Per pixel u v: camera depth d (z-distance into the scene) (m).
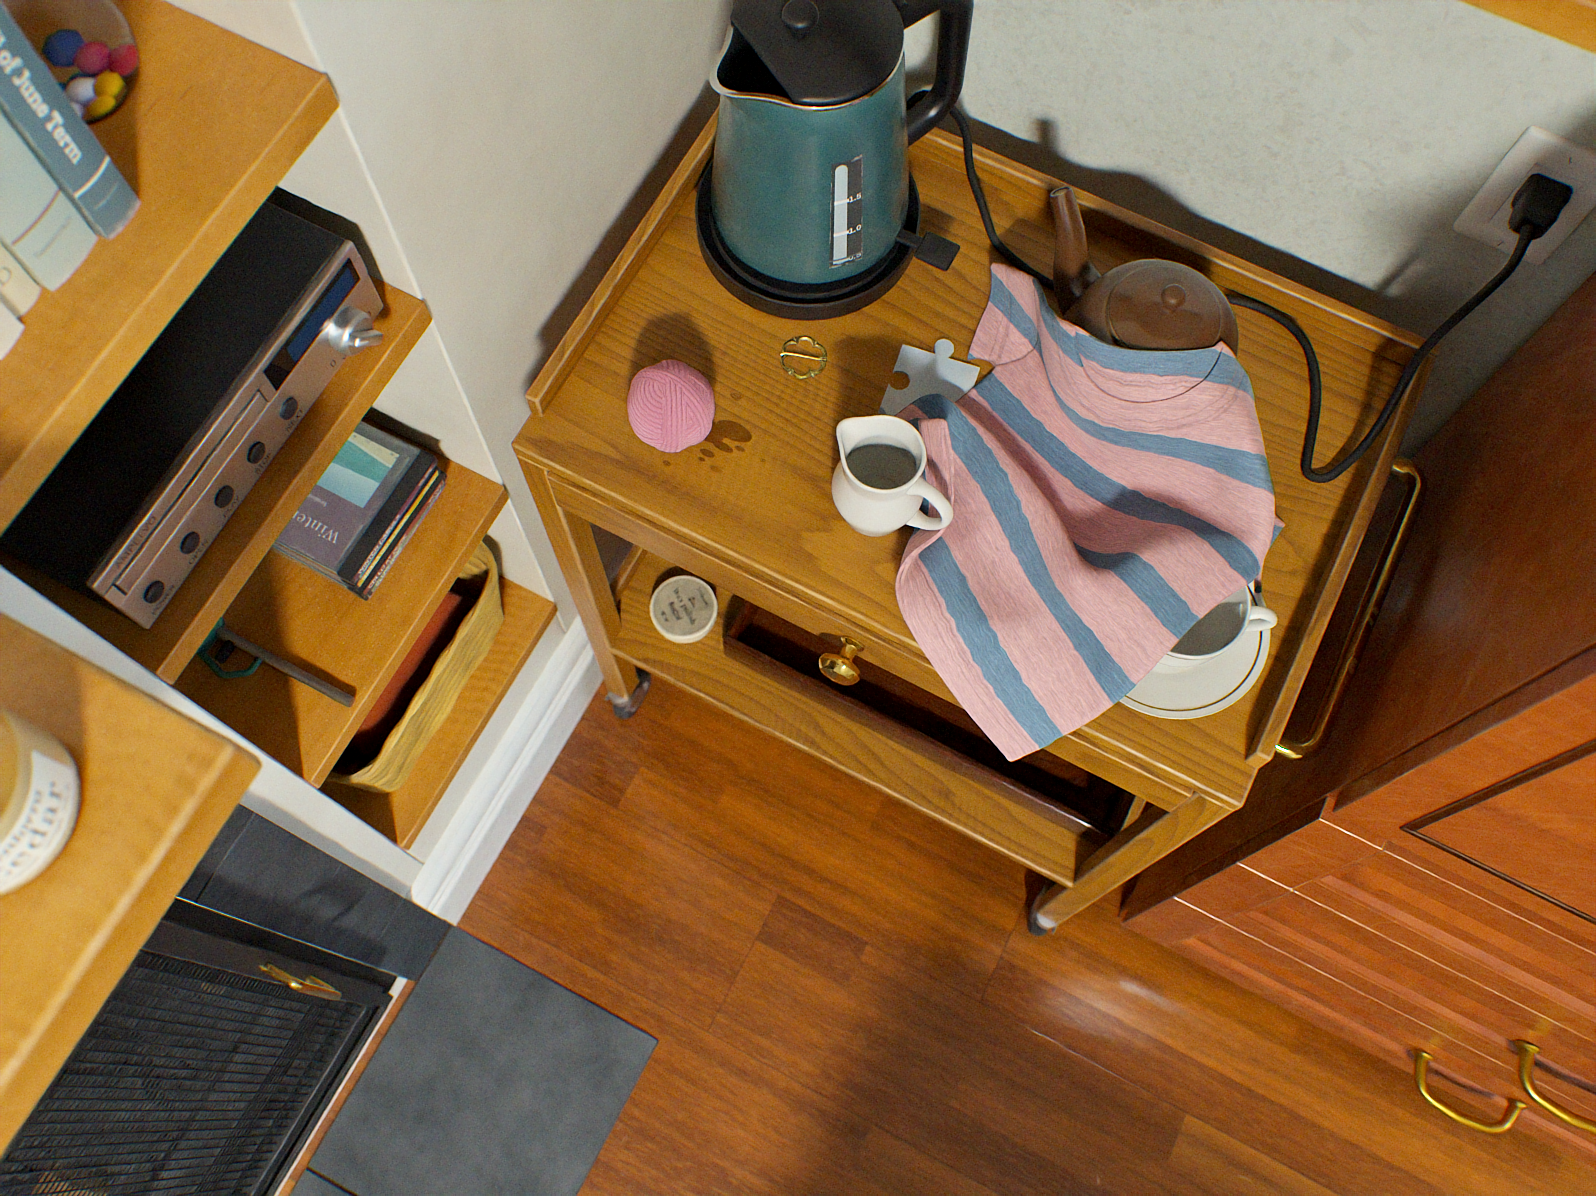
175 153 0.717
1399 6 0.905
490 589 1.354
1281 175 1.080
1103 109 1.111
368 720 1.363
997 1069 1.629
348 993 1.332
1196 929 1.429
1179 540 0.959
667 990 1.655
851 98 0.913
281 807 1.111
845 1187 1.583
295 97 0.731
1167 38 1.019
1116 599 0.945
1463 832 0.897
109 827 0.607
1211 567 0.951
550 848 1.712
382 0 0.757
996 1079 1.625
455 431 1.158
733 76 1.015
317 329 0.868
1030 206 1.142
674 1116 1.607
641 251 1.098
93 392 0.682
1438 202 1.028
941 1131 1.605
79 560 0.786
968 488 1.027
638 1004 1.649
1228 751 0.984
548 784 1.740
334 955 1.384
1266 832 1.127
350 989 1.332
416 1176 1.577
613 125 1.099
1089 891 1.388
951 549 1.007
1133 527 1.003
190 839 0.622
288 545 1.143
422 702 1.318
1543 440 0.910
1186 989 1.663
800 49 0.916
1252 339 1.101
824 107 0.914
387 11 0.765
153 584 0.830
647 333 1.096
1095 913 1.693
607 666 1.569
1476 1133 1.611
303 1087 1.458
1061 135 1.159
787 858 1.711
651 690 1.784
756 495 1.049
